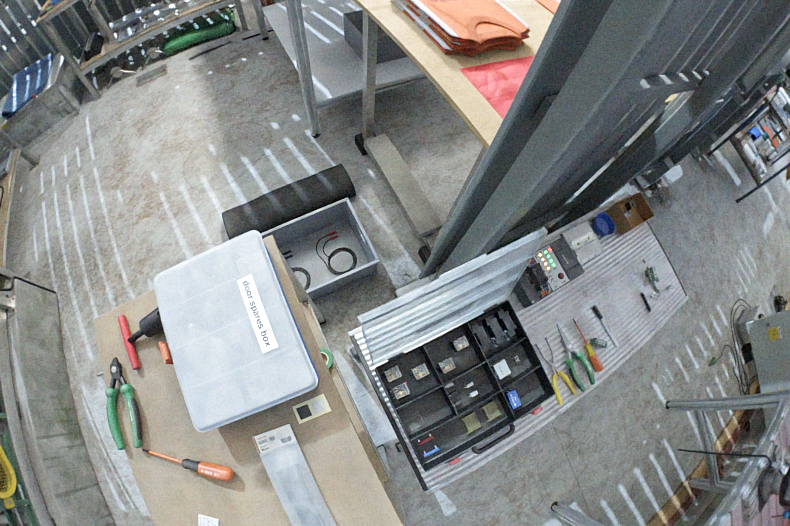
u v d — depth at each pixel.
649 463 1.046
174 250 1.387
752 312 1.149
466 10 0.692
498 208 0.593
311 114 1.424
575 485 1.049
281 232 1.272
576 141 0.357
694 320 1.270
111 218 1.446
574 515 0.880
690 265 1.376
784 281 1.337
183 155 1.566
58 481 0.802
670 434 1.083
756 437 0.845
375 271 1.338
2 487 0.547
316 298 1.272
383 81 1.418
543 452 1.107
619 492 1.015
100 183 1.523
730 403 0.739
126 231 1.421
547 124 0.386
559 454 1.100
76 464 0.954
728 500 0.396
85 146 1.627
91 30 1.720
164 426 0.432
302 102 1.675
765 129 1.454
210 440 0.429
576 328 0.782
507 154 0.532
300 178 1.506
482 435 0.681
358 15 1.378
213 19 2.017
